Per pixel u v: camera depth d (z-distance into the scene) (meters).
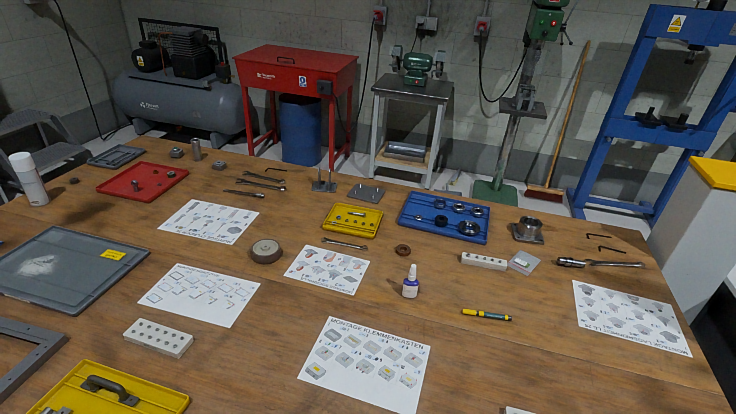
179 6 3.840
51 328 1.058
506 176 3.827
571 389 1.003
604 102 3.267
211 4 3.743
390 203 1.679
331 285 1.255
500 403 0.960
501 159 3.361
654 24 2.581
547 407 0.959
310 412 0.913
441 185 3.661
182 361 1.001
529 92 2.700
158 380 0.955
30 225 1.411
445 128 3.747
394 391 0.968
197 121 3.825
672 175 3.140
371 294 1.234
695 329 1.682
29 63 3.294
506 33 3.202
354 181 1.816
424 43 3.410
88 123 3.917
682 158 3.057
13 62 3.179
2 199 2.960
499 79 3.395
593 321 1.197
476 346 1.095
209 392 0.938
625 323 1.198
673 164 3.368
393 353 1.059
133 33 4.130
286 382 0.971
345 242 1.441
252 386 0.957
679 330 1.188
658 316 1.230
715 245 1.363
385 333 1.112
